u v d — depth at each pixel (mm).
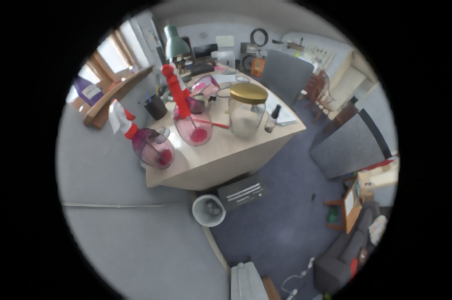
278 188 876
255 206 827
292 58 233
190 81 432
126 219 124
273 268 484
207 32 765
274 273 442
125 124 81
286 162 976
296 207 775
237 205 542
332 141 566
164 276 93
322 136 781
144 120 362
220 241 698
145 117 372
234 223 773
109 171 120
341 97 1135
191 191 802
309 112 1377
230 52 969
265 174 939
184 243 329
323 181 839
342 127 378
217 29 724
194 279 171
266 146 302
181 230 382
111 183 119
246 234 720
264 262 547
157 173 213
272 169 955
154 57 361
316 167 925
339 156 534
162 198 375
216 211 764
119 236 71
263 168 964
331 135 548
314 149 880
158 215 285
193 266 244
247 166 480
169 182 269
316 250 455
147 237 162
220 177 477
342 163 513
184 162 222
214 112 282
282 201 821
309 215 706
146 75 308
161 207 334
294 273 369
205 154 228
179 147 239
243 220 781
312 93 1339
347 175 791
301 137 1107
